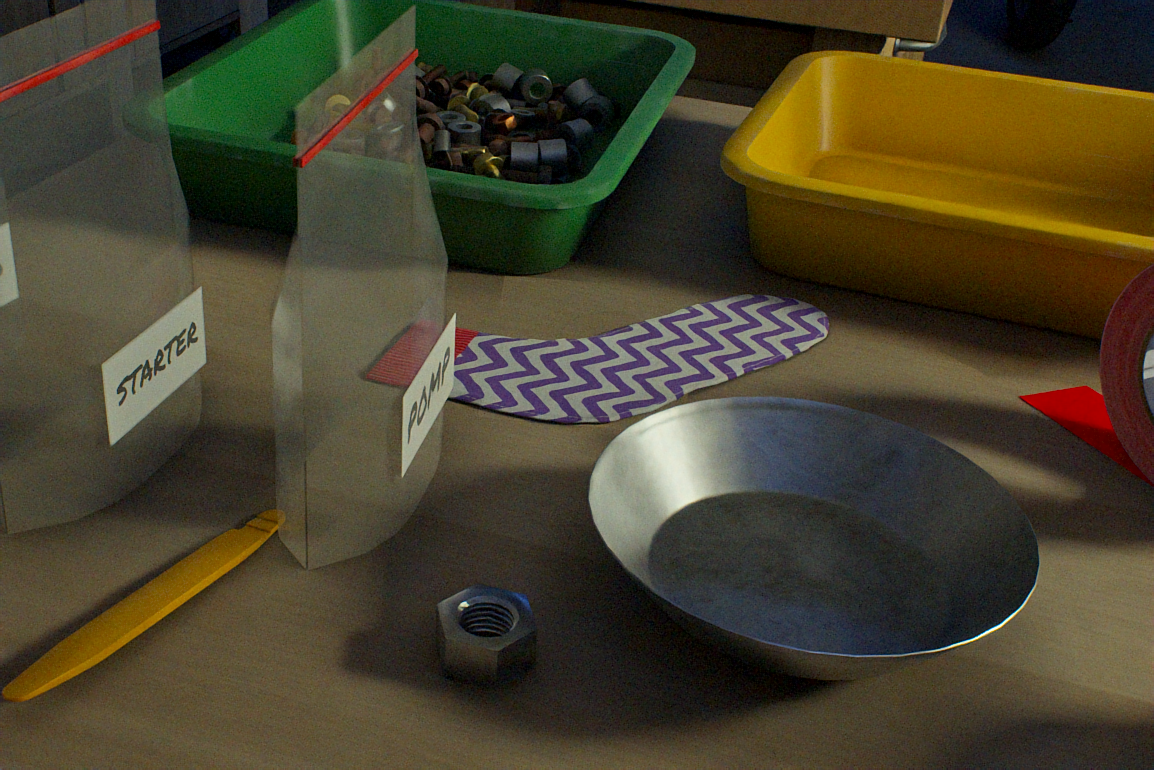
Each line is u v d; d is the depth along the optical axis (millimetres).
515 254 715
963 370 667
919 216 680
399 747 435
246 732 437
